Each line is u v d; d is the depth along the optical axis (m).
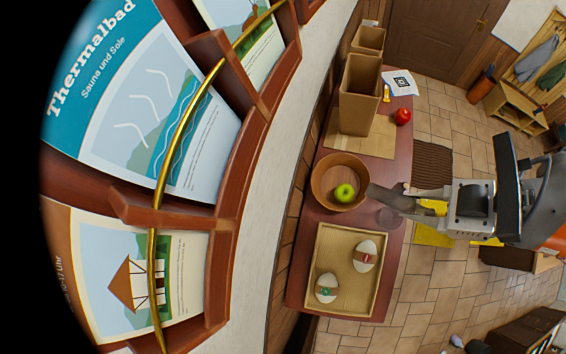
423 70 1.833
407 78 0.829
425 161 1.560
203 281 0.114
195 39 0.073
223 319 0.116
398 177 0.669
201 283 0.110
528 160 0.111
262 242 0.347
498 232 0.108
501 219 0.111
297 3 0.224
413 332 1.075
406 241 1.354
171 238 0.084
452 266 1.268
